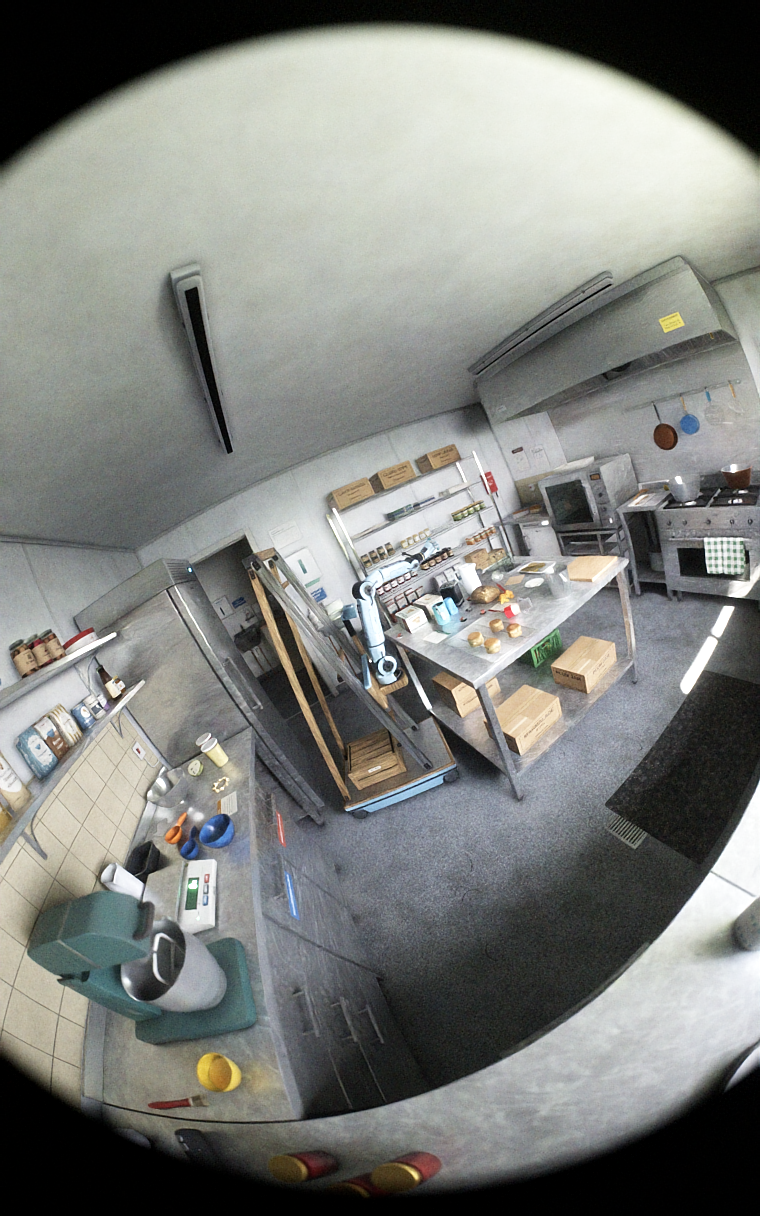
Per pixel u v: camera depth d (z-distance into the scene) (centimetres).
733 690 127.0
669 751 127.6
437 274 92.4
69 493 113.3
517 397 243.9
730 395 134.1
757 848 25.5
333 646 359.9
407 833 167.9
